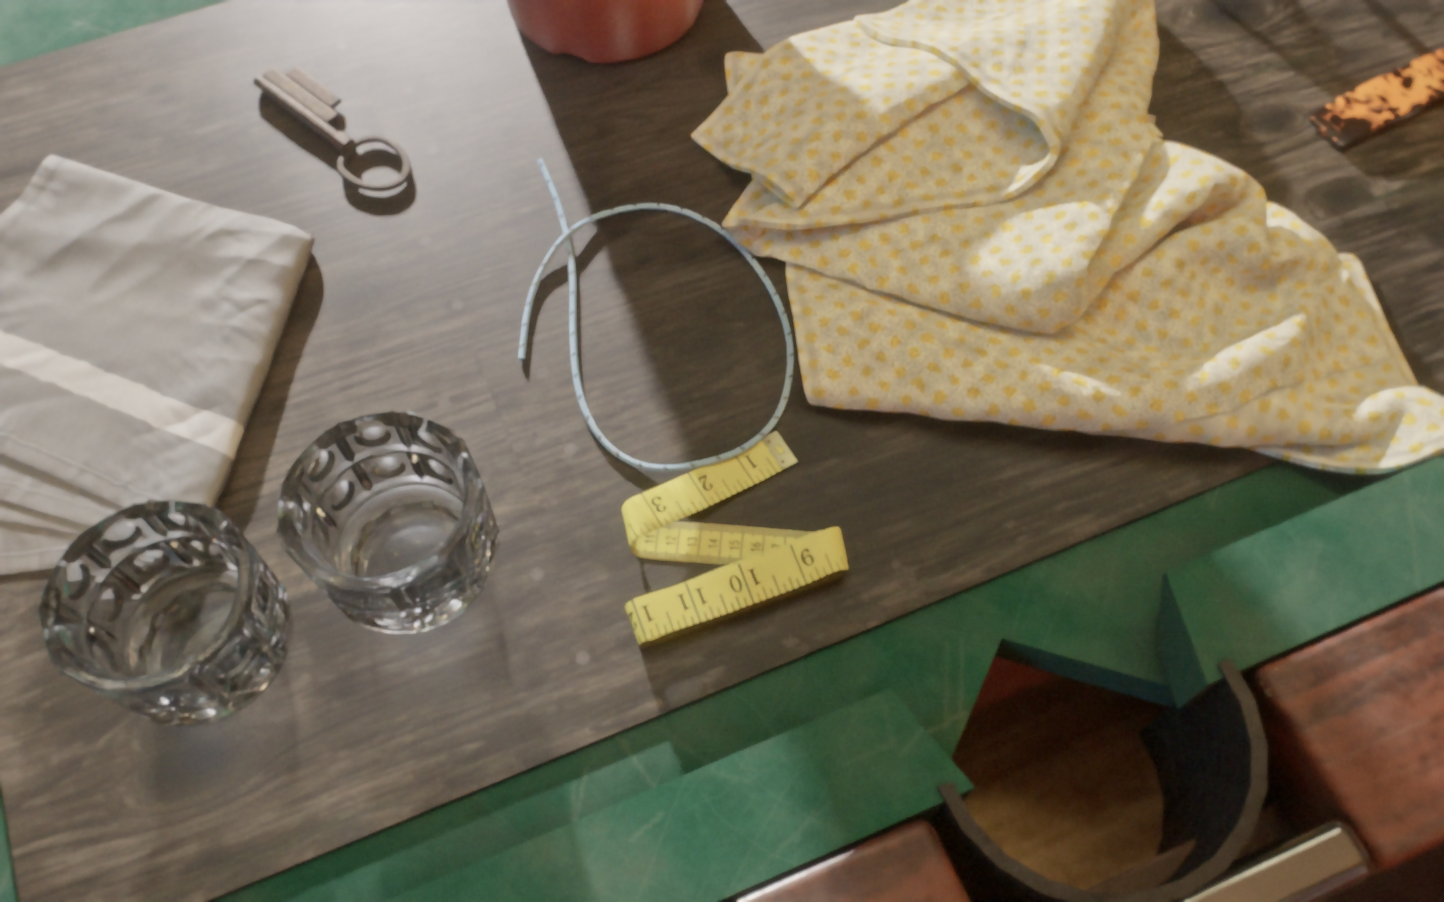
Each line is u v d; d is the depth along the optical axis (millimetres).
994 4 712
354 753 527
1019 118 644
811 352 600
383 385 611
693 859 469
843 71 658
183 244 642
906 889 462
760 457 587
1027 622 553
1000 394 577
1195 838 519
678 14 694
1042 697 672
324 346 622
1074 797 646
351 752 527
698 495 573
